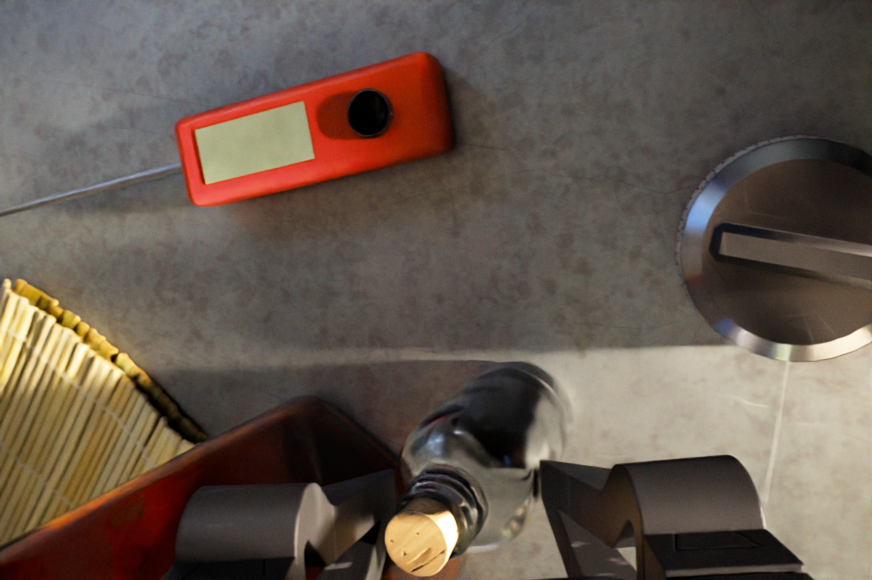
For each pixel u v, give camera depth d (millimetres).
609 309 239
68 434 314
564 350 246
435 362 262
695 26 220
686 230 196
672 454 238
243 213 280
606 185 234
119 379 303
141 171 293
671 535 110
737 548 105
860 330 182
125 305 304
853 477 221
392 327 265
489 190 247
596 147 234
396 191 258
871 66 207
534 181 242
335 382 276
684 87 223
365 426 274
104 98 295
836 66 209
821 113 212
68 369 307
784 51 213
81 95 298
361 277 267
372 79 238
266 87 270
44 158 309
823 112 212
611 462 245
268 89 270
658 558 103
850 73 208
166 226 293
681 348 233
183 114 283
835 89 210
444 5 244
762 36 215
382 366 269
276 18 265
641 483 115
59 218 310
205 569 109
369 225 263
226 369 292
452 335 258
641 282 235
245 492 119
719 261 181
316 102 246
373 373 270
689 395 234
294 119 249
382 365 269
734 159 191
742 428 230
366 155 242
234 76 274
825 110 212
